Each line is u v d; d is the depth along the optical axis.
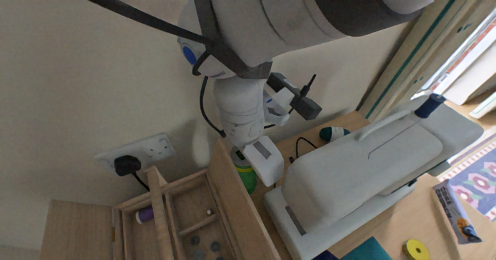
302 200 0.294
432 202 0.536
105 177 0.451
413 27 0.544
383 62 0.657
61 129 0.326
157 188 0.350
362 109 0.796
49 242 0.274
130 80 0.320
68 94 0.293
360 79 0.669
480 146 1.572
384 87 0.683
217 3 0.127
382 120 0.302
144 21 0.082
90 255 0.310
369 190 0.262
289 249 0.428
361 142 0.308
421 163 0.299
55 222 0.294
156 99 0.367
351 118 0.747
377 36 0.539
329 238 0.409
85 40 0.257
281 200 0.459
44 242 0.271
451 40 0.546
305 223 0.317
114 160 0.412
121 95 0.331
